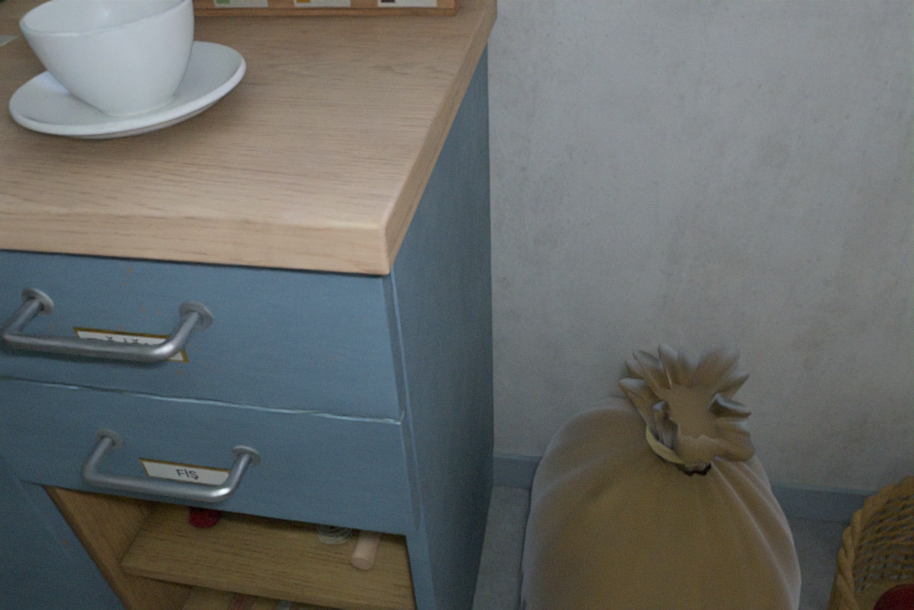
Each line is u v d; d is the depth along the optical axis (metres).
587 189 0.770
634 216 0.781
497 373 0.969
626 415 0.703
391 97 0.452
